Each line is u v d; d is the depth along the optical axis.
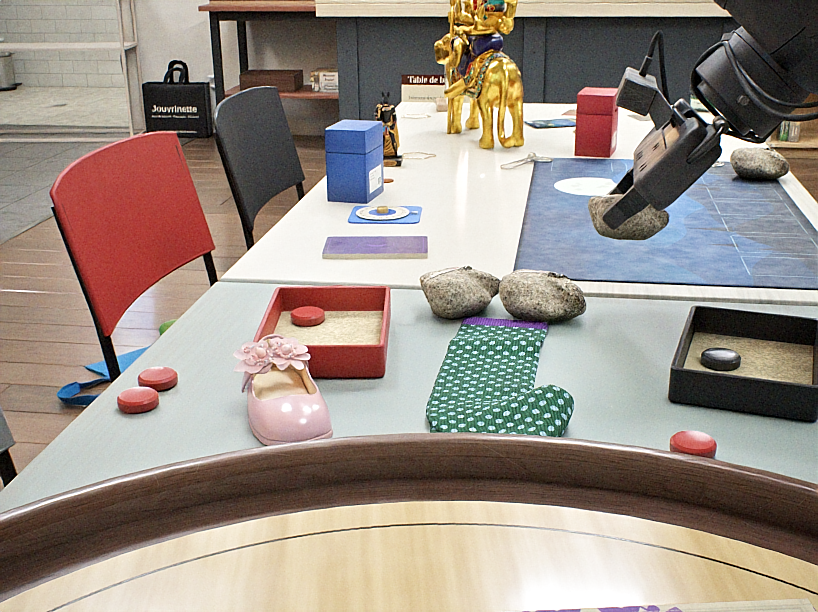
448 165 1.593
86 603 0.523
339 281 1.070
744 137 0.952
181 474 0.623
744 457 0.704
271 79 5.312
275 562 0.555
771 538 0.593
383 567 0.549
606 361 0.863
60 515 0.590
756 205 1.334
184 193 1.614
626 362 0.861
